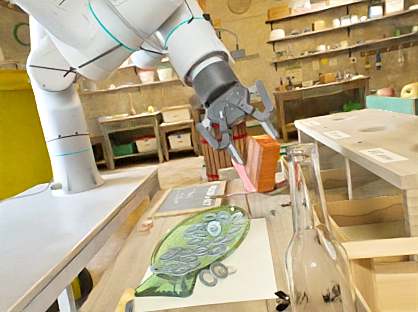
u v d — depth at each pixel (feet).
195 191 3.544
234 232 2.378
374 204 2.174
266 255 2.103
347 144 2.179
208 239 2.363
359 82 19.790
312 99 21.669
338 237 1.808
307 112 21.809
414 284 1.390
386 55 21.116
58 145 3.899
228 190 3.483
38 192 4.197
